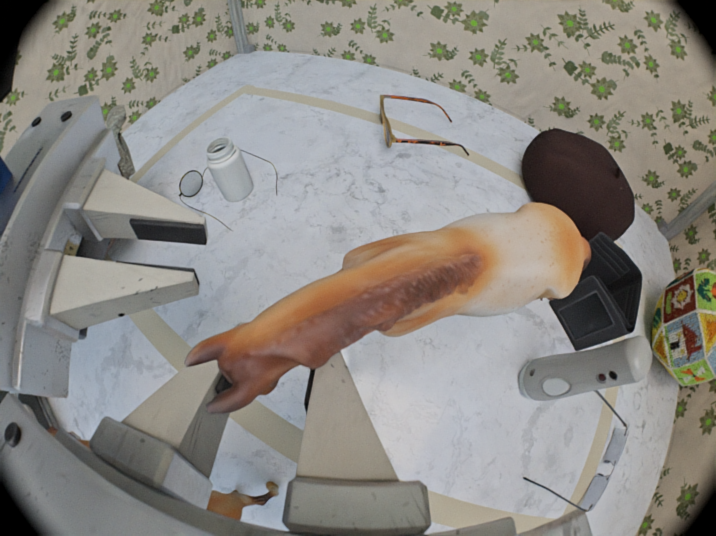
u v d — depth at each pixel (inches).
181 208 3.22
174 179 13.92
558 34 10.25
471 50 15.75
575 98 13.74
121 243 11.78
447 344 10.40
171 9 12.42
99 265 2.31
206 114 17.24
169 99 19.43
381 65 21.11
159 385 8.85
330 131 15.86
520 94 16.75
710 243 8.21
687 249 11.46
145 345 9.53
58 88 7.56
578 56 10.66
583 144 10.92
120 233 3.08
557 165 11.33
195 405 2.18
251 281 11.21
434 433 8.84
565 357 7.41
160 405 2.05
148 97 17.76
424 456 8.43
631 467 6.81
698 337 5.53
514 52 13.85
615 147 14.25
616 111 11.83
